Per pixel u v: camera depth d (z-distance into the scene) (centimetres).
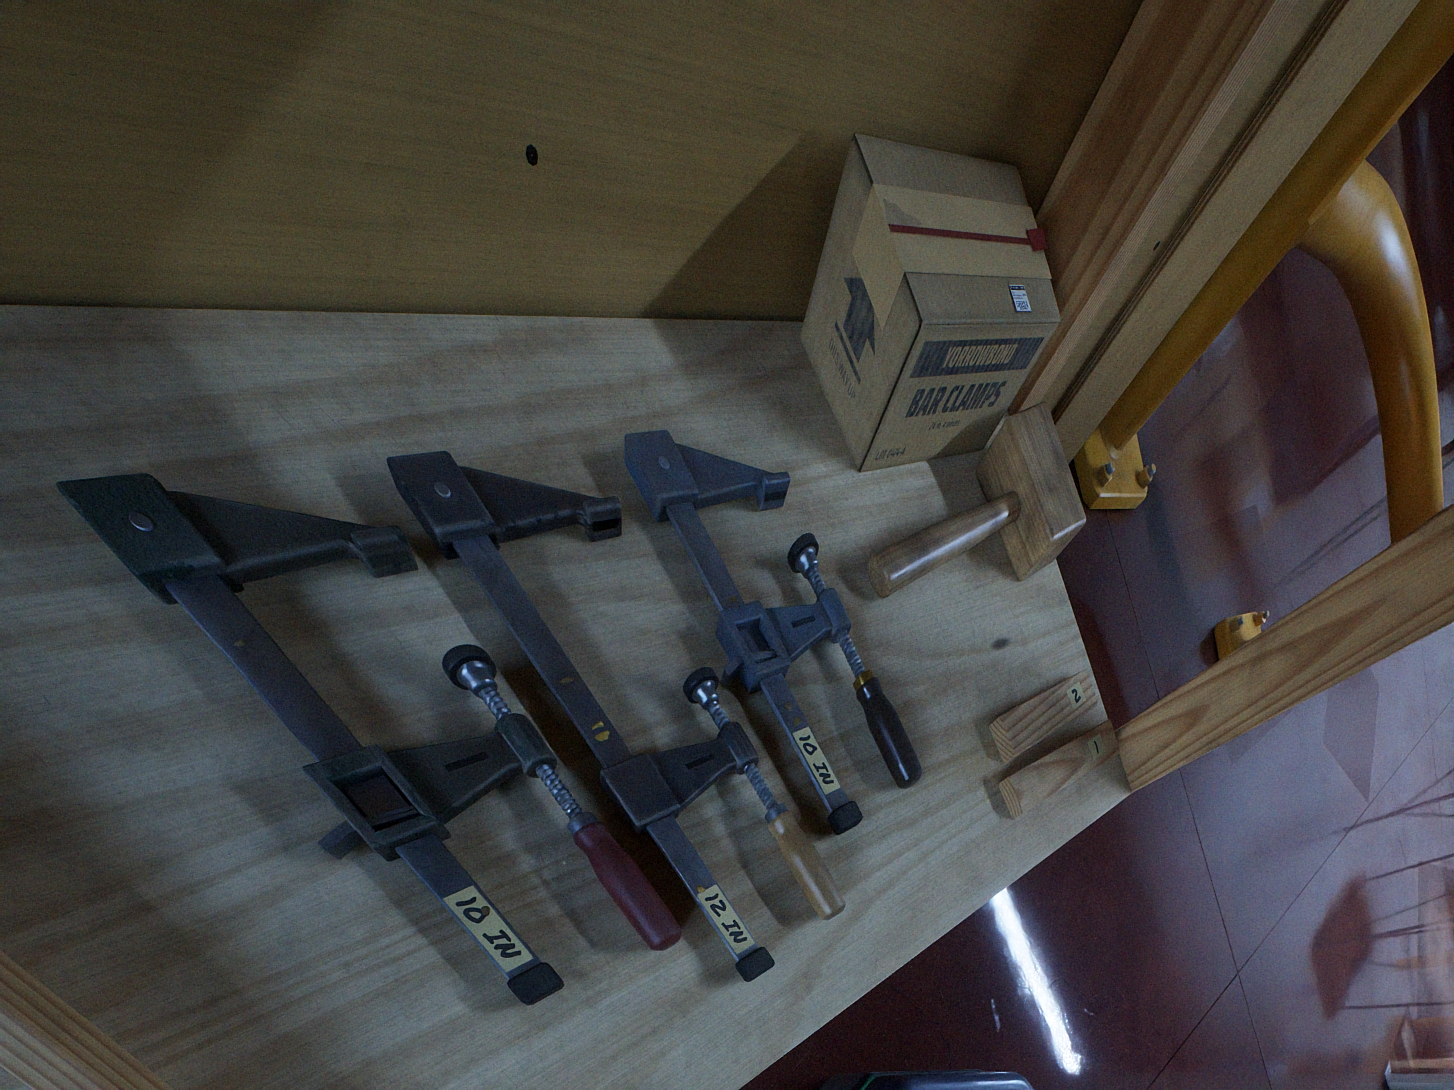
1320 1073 183.0
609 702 36.7
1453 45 61.7
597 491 35.8
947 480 52.0
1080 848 106.9
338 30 22.5
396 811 29.5
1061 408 73.5
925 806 52.1
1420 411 98.3
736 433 40.7
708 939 41.1
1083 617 104.6
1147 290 62.1
